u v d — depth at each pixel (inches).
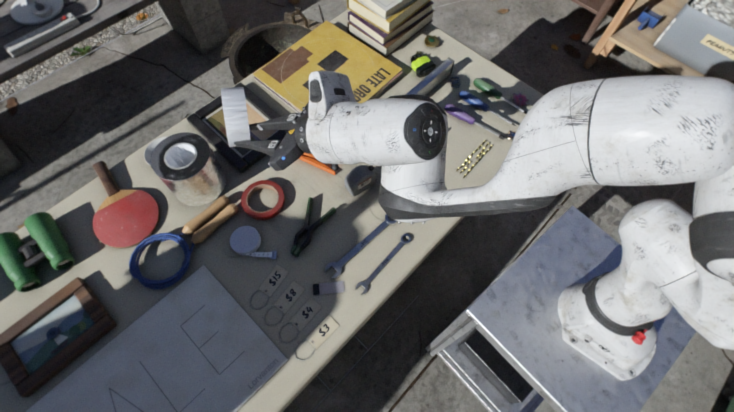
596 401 34.11
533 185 17.58
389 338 62.64
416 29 51.40
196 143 37.37
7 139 77.42
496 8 98.18
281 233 38.95
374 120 19.37
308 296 36.27
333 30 50.37
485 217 72.52
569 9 98.71
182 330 34.51
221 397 32.27
